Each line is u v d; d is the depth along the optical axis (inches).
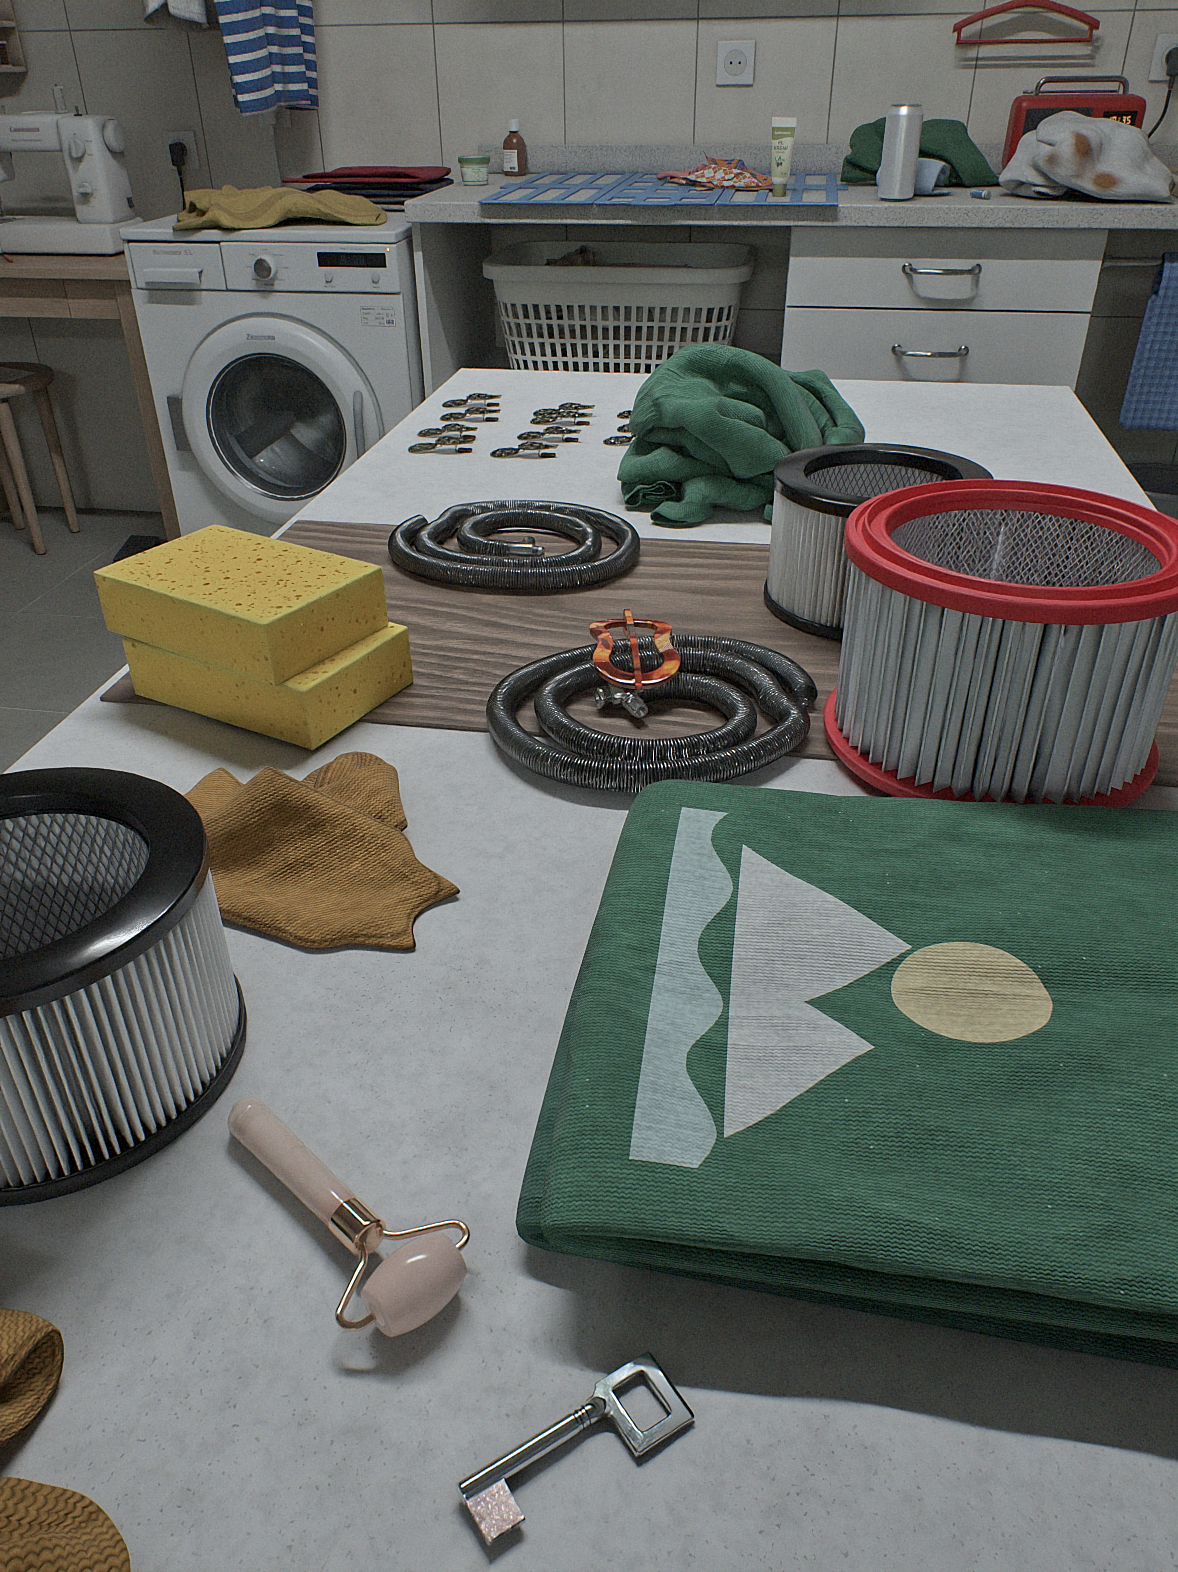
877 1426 13.75
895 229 86.72
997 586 21.72
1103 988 18.20
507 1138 17.46
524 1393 14.15
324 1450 13.60
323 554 28.90
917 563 22.63
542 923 21.74
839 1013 17.91
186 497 105.92
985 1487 13.16
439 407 53.29
